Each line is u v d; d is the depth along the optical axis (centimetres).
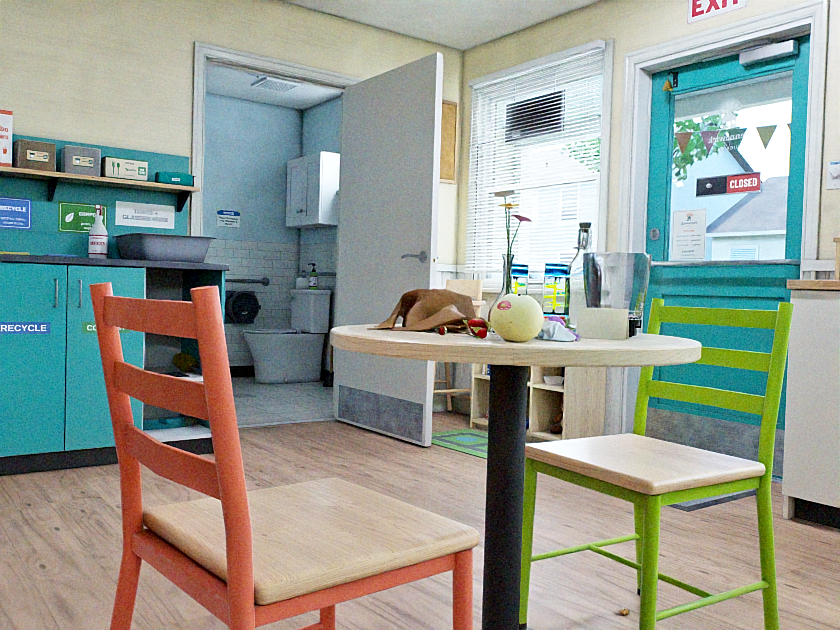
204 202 651.0
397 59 483.9
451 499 299.5
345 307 458.9
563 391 397.5
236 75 592.1
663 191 398.5
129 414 119.0
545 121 449.9
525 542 184.1
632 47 402.4
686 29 376.0
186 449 360.6
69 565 218.1
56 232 368.2
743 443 361.3
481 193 490.1
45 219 365.0
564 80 451.7
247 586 91.8
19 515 262.7
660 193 400.0
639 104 400.3
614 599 205.5
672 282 393.7
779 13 336.3
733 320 187.4
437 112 389.4
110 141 383.1
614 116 411.7
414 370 401.4
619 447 184.1
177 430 367.3
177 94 402.1
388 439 415.4
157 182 385.4
